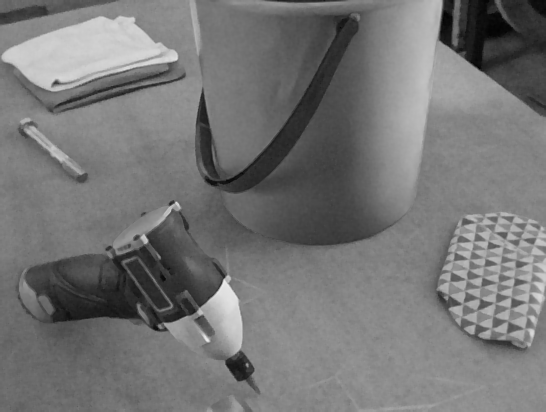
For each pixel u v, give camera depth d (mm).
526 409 699
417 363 744
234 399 674
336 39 707
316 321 791
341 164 814
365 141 805
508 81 2716
